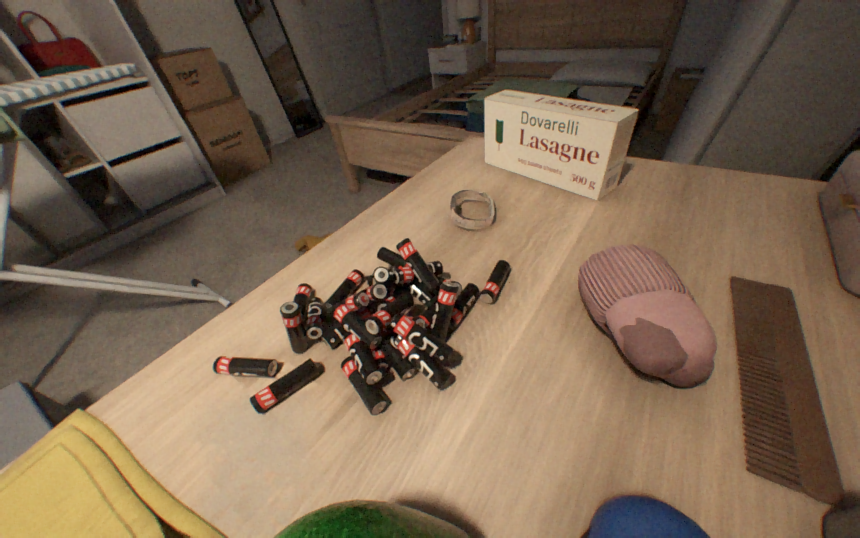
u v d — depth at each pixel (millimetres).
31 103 837
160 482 214
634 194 410
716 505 176
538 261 336
